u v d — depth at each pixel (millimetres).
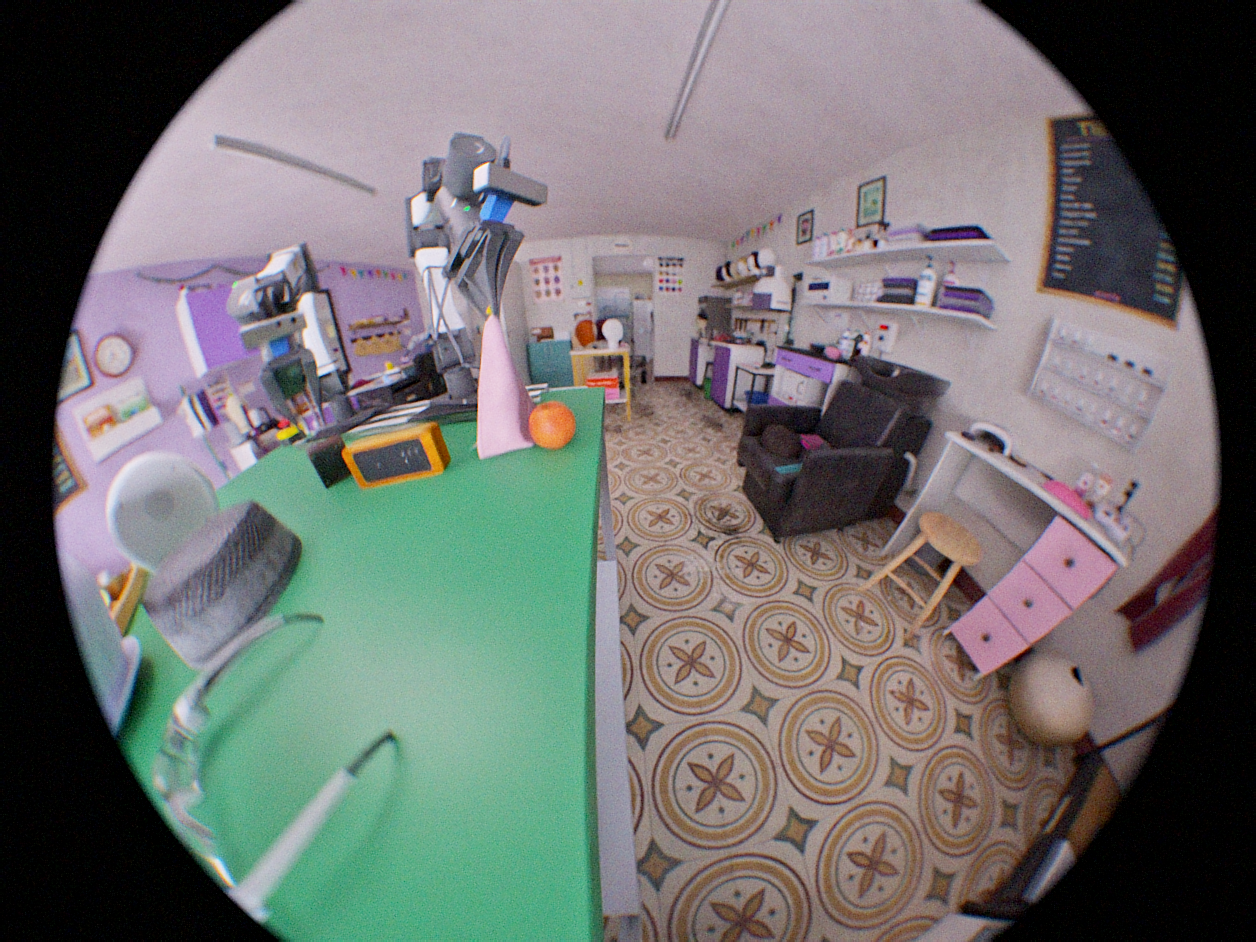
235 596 76
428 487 270
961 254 540
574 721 98
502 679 112
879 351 1292
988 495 683
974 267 538
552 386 3882
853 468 896
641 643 873
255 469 348
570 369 3767
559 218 2269
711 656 816
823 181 1162
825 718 568
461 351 441
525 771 75
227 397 745
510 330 2976
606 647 664
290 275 197
